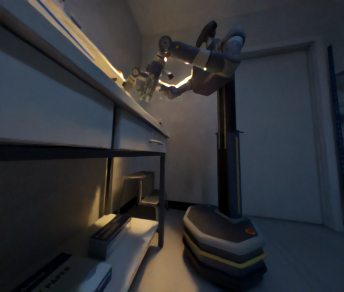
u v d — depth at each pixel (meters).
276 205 1.299
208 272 0.620
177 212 1.392
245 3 1.397
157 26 1.669
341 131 1.095
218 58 0.500
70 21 0.532
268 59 1.455
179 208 1.458
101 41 1.002
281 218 1.278
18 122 0.133
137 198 1.543
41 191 0.604
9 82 0.127
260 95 1.439
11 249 0.503
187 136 1.524
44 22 0.144
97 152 0.268
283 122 1.356
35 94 0.148
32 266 0.536
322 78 1.236
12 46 0.129
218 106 0.947
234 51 0.519
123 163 1.328
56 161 0.670
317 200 1.221
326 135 1.184
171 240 0.937
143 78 0.826
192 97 1.557
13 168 0.509
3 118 0.123
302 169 1.275
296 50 1.388
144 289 0.595
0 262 0.475
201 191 1.422
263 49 1.403
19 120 0.134
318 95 1.249
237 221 0.776
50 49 0.155
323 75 1.236
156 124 0.603
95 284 0.422
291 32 1.355
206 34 0.864
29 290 0.399
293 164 1.297
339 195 1.119
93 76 0.216
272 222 1.225
